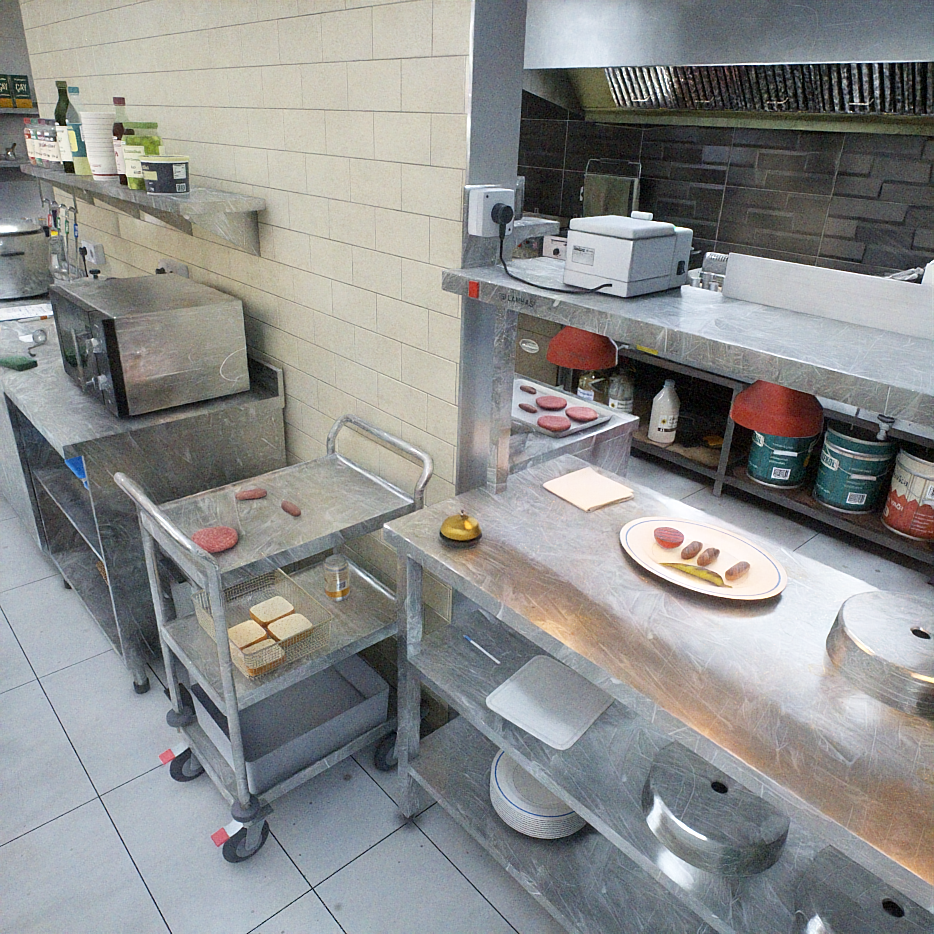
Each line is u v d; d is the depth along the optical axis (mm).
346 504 1778
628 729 1524
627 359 4247
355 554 2221
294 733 1967
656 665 1195
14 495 2913
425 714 2025
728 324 1127
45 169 2779
